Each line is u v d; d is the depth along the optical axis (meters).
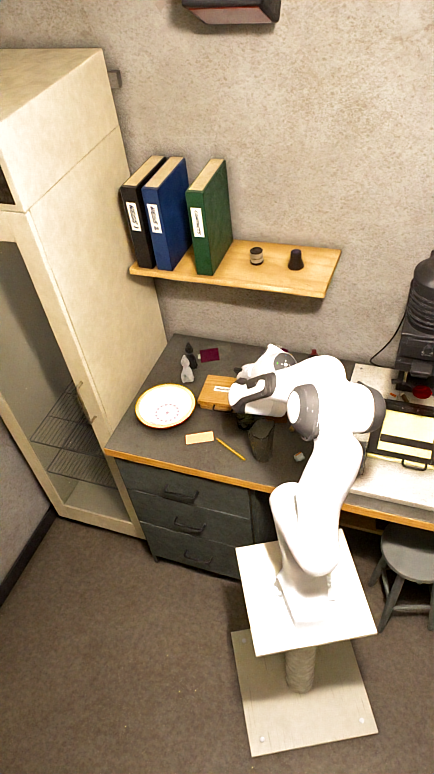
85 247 1.700
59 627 2.532
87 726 2.250
